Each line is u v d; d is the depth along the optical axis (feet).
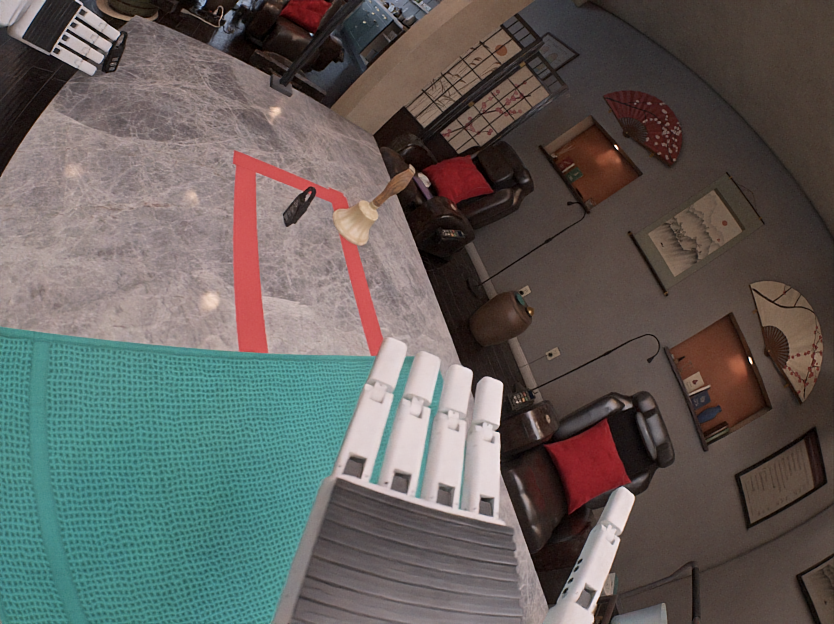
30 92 1.918
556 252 9.047
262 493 0.875
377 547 0.293
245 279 1.254
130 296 0.841
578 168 8.940
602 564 0.377
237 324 1.133
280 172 1.754
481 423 0.570
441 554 0.314
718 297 6.191
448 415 0.553
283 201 1.661
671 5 5.039
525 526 4.155
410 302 2.102
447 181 7.773
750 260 5.696
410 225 7.284
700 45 5.290
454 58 6.751
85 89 0.862
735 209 5.976
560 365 8.561
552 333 8.831
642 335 6.796
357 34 14.873
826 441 3.647
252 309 1.216
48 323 0.578
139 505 0.580
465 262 10.188
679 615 3.895
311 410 1.187
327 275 1.650
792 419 4.463
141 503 0.587
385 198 1.857
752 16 2.864
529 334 9.241
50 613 0.207
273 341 1.223
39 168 0.640
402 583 0.268
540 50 9.918
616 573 6.327
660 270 7.196
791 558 2.865
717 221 6.294
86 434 0.557
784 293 5.014
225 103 1.644
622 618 2.920
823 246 4.293
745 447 5.156
